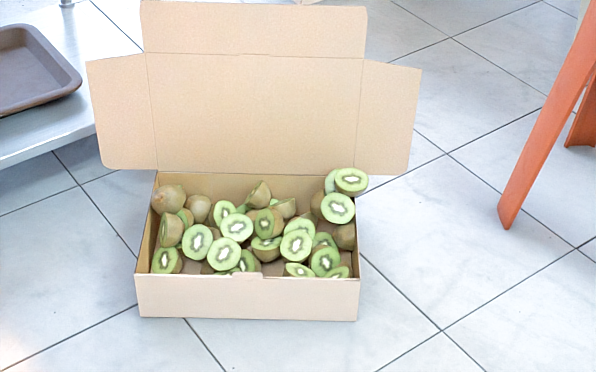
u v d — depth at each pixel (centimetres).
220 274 133.4
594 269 141.0
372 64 128.2
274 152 139.9
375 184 156.7
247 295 126.9
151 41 126.0
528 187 140.9
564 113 130.5
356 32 124.4
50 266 138.6
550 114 134.5
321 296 126.9
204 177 143.5
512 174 146.9
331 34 124.7
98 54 161.8
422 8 209.6
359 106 133.5
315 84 130.8
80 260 139.8
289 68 128.9
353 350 126.6
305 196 146.2
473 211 151.5
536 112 175.9
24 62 158.3
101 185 154.7
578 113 159.4
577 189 156.9
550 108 134.7
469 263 141.4
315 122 135.6
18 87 151.8
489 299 135.3
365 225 148.0
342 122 135.6
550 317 132.7
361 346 127.2
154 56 127.8
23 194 152.2
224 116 135.1
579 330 130.8
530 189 156.6
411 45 195.8
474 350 127.3
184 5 121.6
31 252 141.0
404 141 138.0
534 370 124.7
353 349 126.7
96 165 159.1
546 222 149.7
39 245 142.3
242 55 127.5
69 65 152.7
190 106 133.9
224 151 139.9
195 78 130.3
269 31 124.4
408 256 142.3
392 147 138.9
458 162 162.7
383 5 210.4
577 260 142.6
